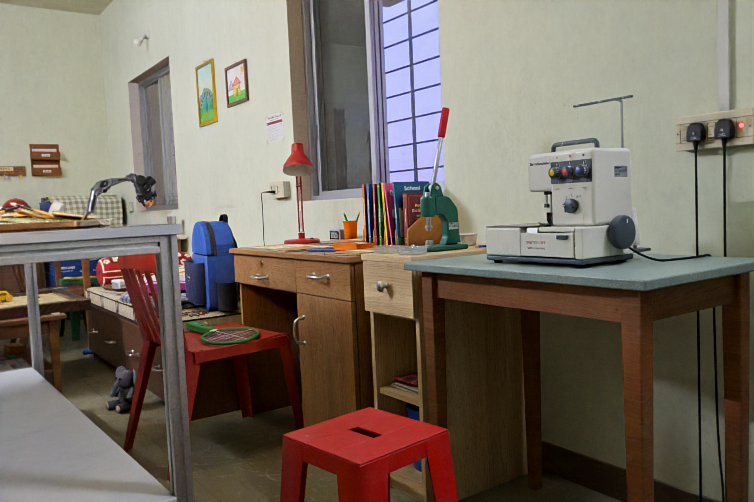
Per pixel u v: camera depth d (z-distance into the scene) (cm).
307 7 350.8
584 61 199.7
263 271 270.3
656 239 184.7
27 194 626.1
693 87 173.0
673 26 176.2
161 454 254.8
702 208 173.4
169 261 158.7
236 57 402.1
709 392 175.5
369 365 222.5
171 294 159.2
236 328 265.9
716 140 164.9
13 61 616.4
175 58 489.3
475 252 205.0
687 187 176.3
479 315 207.1
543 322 220.3
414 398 200.8
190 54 464.0
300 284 245.2
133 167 599.6
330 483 221.2
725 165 162.2
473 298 170.3
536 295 152.9
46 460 188.7
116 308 371.8
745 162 163.7
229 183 424.9
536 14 213.2
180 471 160.7
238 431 277.6
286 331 308.3
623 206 156.6
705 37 169.5
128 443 258.5
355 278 218.3
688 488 182.4
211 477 230.5
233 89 406.9
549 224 166.2
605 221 152.9
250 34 384.1
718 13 165.0
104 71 657.8
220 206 439.9
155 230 154.6
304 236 315.2
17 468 183.6
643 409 131.6
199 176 467.1
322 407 238.5
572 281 138.2
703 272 136.2
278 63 358.8
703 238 173.7
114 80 630.2
